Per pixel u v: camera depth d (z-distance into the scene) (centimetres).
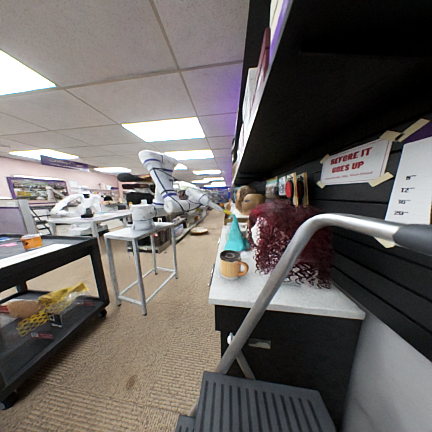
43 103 137.7
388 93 23.8
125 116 161.9
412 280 23.9
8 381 55.5
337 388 37.5
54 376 64.1
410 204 24.0
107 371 65.7
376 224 11.8
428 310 21.9
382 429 30.1
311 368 37.5
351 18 13.5
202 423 22.4
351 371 37.8
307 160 55.9
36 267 63.0
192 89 122.0
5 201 234.8
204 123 180.0
